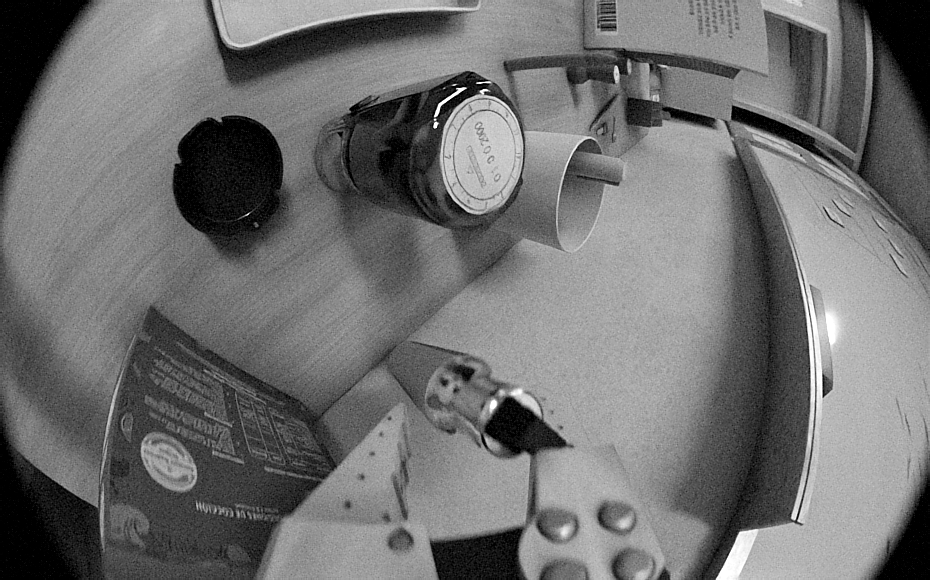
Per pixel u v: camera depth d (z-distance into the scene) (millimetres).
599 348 202
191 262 94
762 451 93
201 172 81
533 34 188
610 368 188
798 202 270
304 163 123
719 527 85
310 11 74
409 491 153
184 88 53
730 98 556
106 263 51
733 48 121
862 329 91
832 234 192
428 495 149
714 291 210
